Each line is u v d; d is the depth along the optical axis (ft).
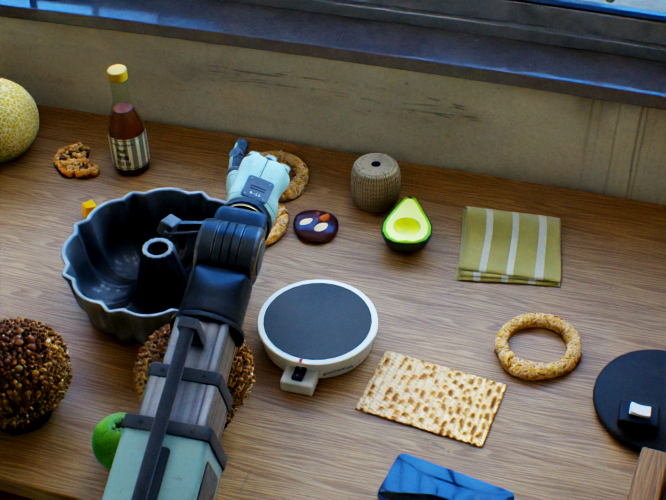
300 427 4.552
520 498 4.265
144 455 3.532
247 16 5.769
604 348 4.854
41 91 6.354
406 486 4.285
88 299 4.668
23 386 4.365
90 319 4.833
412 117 5.754
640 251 5.329
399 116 5.773
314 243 5.407
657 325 4.953
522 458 4.411
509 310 5.043
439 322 4.993
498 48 5.501
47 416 4.567
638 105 5.251
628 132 5.440
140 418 3.688
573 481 4.319
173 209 5.281
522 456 4.419
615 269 5.236
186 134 6.101
